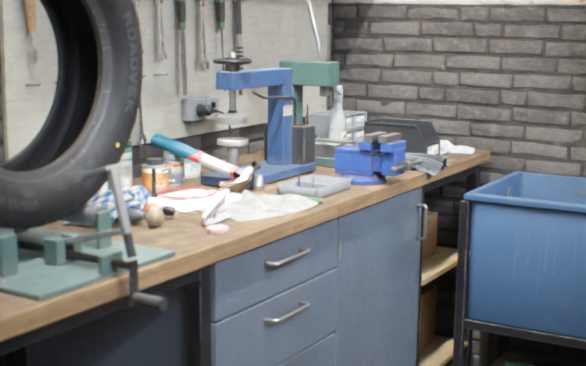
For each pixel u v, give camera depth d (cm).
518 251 288.8
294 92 312.4
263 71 272.8
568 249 280.5
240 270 212.2
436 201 367.7
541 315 287.9
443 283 371.5
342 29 377.8
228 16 313.6
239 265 211.7
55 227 214.1
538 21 336.5
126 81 196.9
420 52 362.4
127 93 197.3
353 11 373.9
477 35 349.1
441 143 345.3
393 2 364.7
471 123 355.9
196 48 300.2
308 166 291.1
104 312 175.7
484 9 345.9
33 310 154.8
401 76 367.4
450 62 356.0
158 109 286.8
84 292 165.3
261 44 332.8
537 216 284.0
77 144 190.4
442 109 360.7
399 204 285.0
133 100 198.8
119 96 196.4
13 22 233.1
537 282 287.1
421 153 306.9
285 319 225.0
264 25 333.2
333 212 244.1
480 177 356.7
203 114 295.4
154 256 185.4
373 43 371.6
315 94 369.7
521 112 344.6
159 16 278.5
